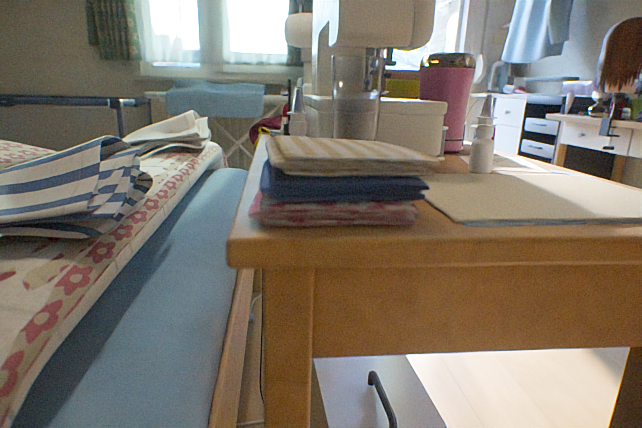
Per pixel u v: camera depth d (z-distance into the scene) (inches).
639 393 17.28
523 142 99.83
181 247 33.31
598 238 13.00
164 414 16.50
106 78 118.09
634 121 66.19
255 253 11.94
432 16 20.69
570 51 105.10
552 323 15.66
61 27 113.40
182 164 41.32
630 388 17.71
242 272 38.09
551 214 14.62
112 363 19.12
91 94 118.88
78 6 112.39
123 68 117.80
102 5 107.18
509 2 123.16
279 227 12.90
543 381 51.76
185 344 21.04
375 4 20.23
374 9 20.29
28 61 114.92
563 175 21.98
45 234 18.67
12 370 13.19
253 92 104.46
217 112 103.16
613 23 91.72
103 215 19.37
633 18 64.02
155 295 25.23
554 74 111.14
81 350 20.12
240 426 43.45
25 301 15.54
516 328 15.57
